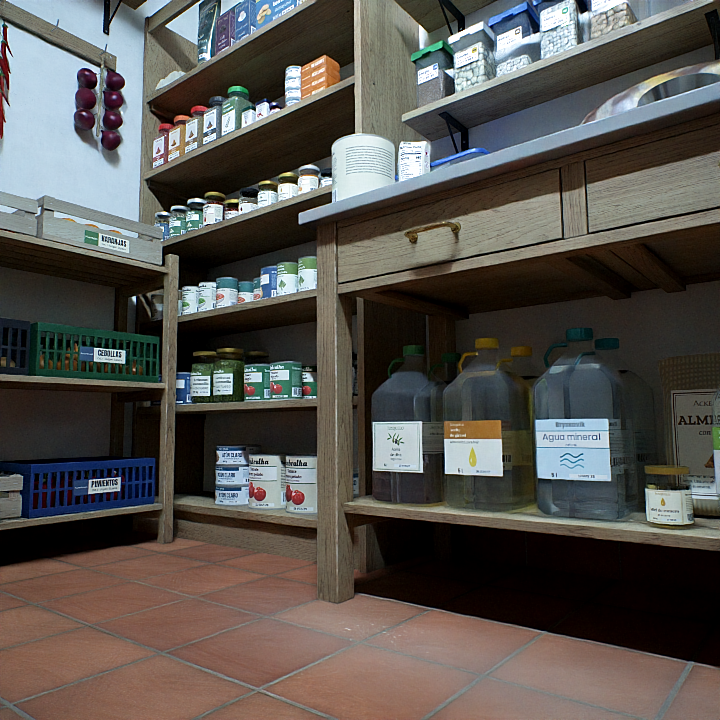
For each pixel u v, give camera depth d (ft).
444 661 3.187
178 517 6.873
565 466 3.487
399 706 2.681
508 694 2.789
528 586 4.643
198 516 6.652
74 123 7.291
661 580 4.623
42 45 7.055
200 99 7.843
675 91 3.266
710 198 2.994
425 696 2.778
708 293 4.609
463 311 5.728
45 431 6.753
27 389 6.581
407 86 6.229
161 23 7.853
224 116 6.931
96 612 4.099
